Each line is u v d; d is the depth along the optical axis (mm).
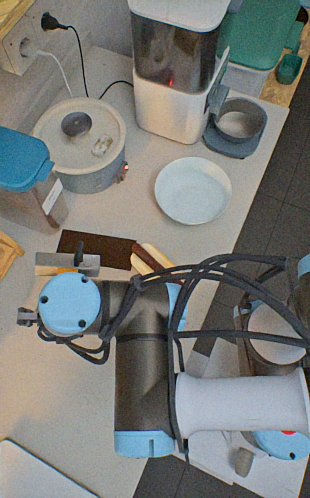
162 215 880
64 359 757
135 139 968
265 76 1048
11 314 795
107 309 406
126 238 852
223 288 1711
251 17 1048
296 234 1809
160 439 369
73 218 882
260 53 988
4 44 750
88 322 384
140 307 415
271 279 1723
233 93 1021
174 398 369
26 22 771
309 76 2201
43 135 845
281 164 1966
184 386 379
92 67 1069
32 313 563
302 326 351
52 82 987
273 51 992
